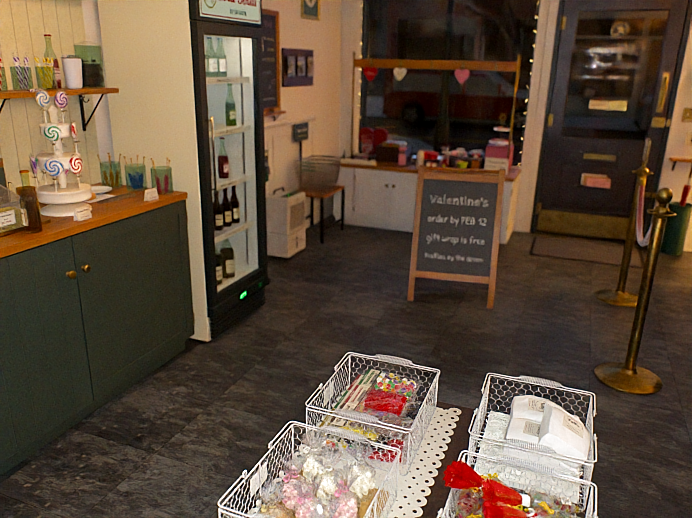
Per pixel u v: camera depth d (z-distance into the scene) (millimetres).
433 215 3901
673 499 2181
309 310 3764
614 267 4709
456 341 3388
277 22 4575
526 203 5575
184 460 2333
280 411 2673
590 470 1449
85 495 2135
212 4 2801
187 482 2212
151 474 2250
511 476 1553
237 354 3181
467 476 1315
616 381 2948
